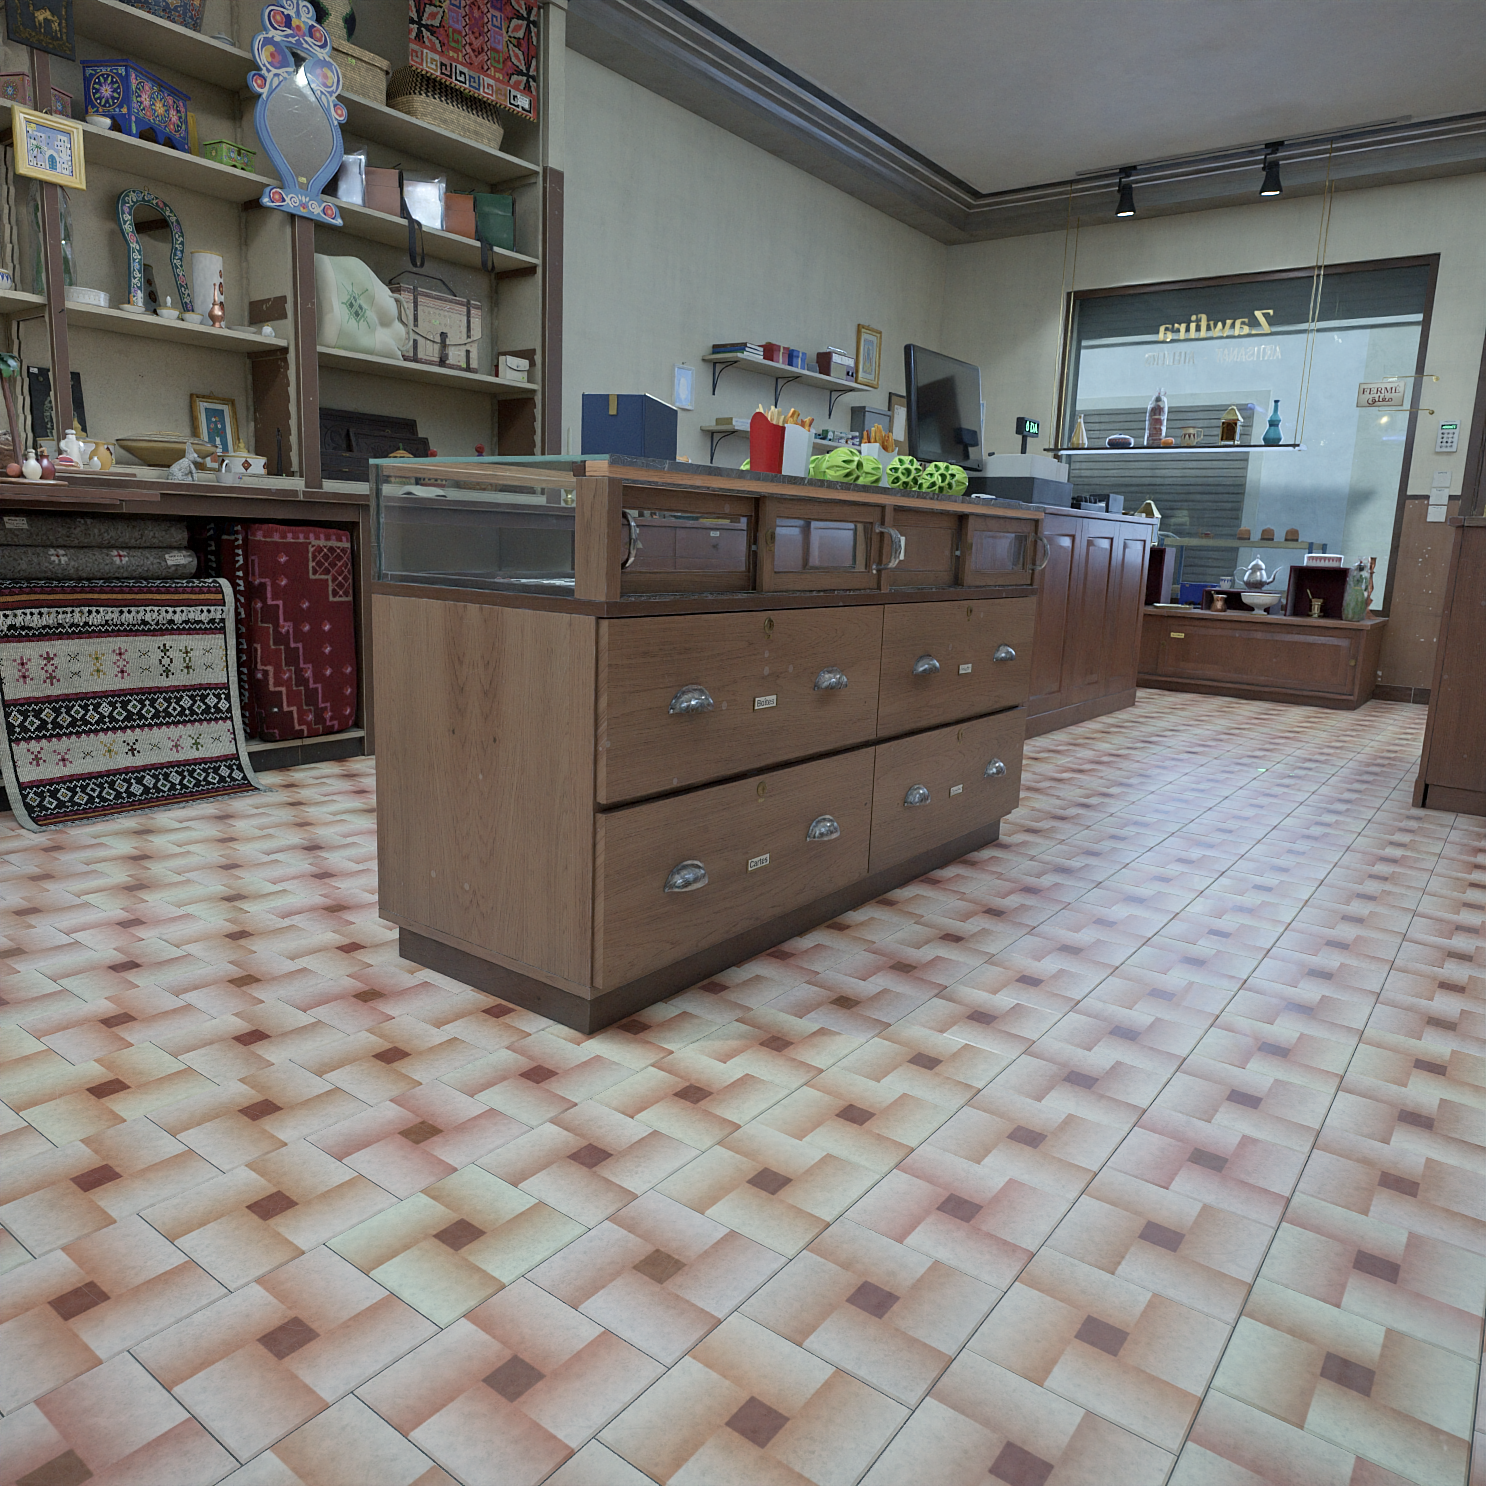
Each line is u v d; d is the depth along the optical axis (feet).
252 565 10.483
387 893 6.216
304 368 11.221
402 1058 5.135
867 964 6.493
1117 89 16.651
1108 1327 3.535
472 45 12.233
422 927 6.052
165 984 5.846
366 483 11.974
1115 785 11.734
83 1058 5.018
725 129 17.453
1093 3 14.064
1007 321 23.154
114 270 10.593
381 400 13.120
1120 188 19.858
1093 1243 3.960
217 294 10.742
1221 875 8.611
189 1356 3.263
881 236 21.583
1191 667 19.679
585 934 5.263
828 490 6.266
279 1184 4.125
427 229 12.273
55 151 9.181
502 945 5.651
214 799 9.655
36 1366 3.204
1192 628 19.590
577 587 5.022
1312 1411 3.218
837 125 18.186
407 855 6.058
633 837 5.300
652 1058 5.228
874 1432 3.082
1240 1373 3.357
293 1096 4.759
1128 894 8.016
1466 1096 5.164
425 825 5.926
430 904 5.983
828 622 6.458
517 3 12.640
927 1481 2.927
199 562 11.093
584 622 5.021
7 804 9.067
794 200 19.168
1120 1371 3.347
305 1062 5.063
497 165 13.239
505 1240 3.850
